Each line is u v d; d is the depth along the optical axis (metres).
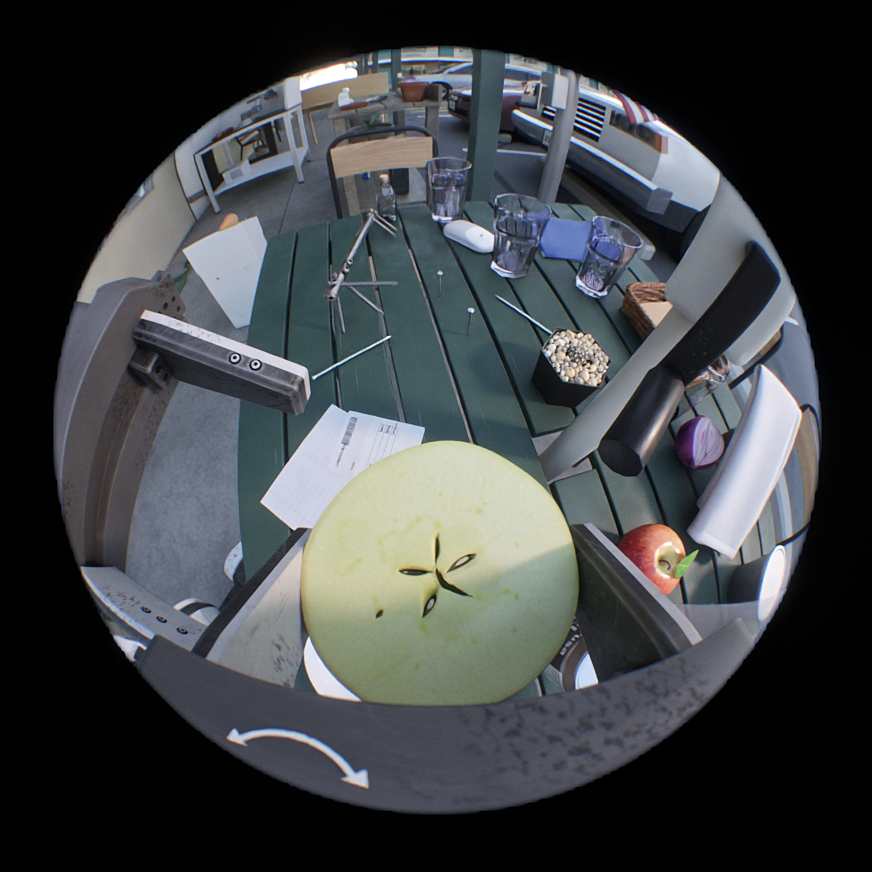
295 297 0.443
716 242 0.074
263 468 0.330
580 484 0.327
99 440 0.057
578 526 0.085
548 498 0.084
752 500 0.234
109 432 0.063
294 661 0.059
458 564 0.075
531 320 0.419
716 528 0.255
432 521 0.080
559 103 0.489
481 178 0.941
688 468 0.334
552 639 0.066
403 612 0.070
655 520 0.307
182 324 0.066
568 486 0.326
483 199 1.035
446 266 0.470
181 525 0.973
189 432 1.140
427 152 0.764
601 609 0.060
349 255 0.376
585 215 0.581
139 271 1.355
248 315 1.325
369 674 0.062
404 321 0.418
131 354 0.062
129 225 0.989
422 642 0.066
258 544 0.295
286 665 0.055
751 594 0.199
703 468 0.297
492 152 0.834
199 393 1.222
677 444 0.320
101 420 0.053
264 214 1.921
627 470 0.109
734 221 0.057
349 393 0.371
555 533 0.079
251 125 1.324
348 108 0.872
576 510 0.315
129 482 0.074
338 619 0.068
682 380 0.114
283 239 0.522
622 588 0.055
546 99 0.498
